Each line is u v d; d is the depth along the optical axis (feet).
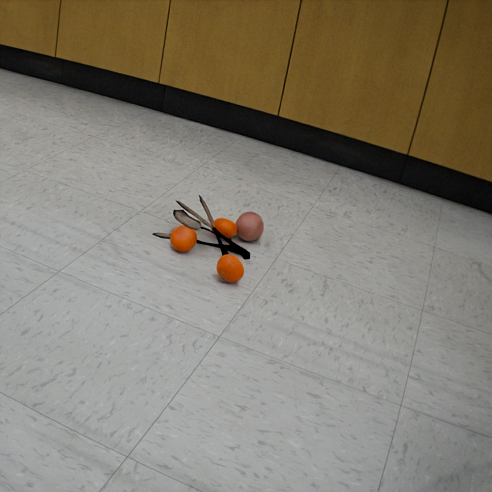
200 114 6.409
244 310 3.591
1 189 4.570
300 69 5.597
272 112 5.865
